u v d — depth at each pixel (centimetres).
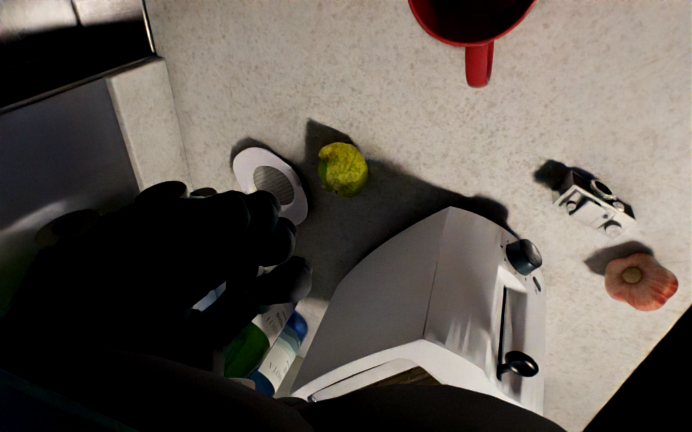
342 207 49.8
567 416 56.0
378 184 45.9
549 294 45.7
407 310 32.8
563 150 36.5
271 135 47.6
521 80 34.5
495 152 38.9
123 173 46.5
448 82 36.9
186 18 43.1
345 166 40.9
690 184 34.2
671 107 31.7
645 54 30.4
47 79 39.8
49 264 5.2
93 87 40.3
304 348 71.1
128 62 45.0
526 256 36.5
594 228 36.4
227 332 8.8
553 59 32.8
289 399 7.9
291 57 41.2
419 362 30.4
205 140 52.0
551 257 43.0
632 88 31.9
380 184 45.8
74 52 47.1
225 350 9.1
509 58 33.9
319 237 54.2
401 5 34.7
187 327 8.7
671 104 31.6
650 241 38.2
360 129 42.9
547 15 31.3
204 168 54.9
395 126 41.2
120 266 6.3
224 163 53.0
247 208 6.4
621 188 36.5
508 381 29.9
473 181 41.4
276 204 7.5
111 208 46.2
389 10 35.3
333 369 35.8
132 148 45.9
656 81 31.1
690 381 155.0
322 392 40.5
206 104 48.6
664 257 38.6
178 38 44.9
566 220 40.1
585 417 54.8
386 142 42.6
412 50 36.4
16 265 37.5
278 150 48.5
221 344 8.9
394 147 42.6
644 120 32.9
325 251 55.3
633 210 37.2
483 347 29.8
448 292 32.5
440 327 29.9
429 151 41.4
